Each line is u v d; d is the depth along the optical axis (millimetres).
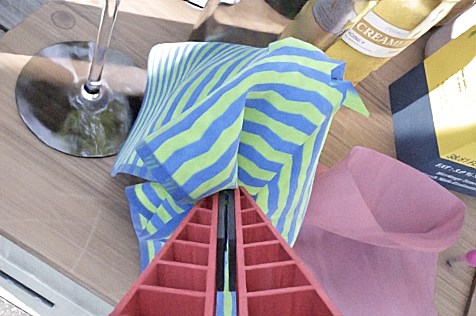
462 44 303
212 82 154
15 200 214
